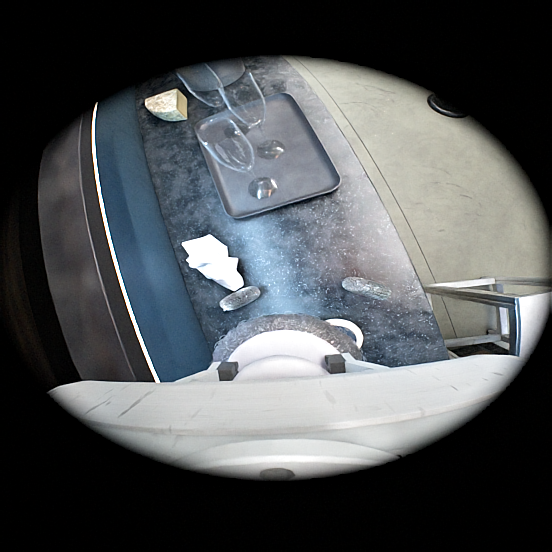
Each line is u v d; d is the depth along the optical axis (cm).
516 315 47.6
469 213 118.2
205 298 50.9
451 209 120.5
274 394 8.1
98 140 41.0
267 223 48.7
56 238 19.7
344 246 45.2
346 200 45.5
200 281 51.3
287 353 14.9
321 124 47.1
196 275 51.6
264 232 48.7
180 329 44.7
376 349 43.1
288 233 47.6
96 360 18.1
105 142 43.0
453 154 120.5
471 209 118.0
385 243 43.6
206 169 52.3
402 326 42.3
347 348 15.2
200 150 52.9
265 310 48.0
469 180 118.4
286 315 16.8
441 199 121.7
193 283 51.7
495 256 114.5
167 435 6.0
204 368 46.1
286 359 11.9
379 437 5.3
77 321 18.7
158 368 35.4
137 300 37.7
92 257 18.5
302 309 46.4
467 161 118.7
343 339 15.6
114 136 46.4
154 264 45.4
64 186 19.9
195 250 49.6
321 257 46.0
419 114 124.8
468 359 9.1
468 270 117.5
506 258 113.0
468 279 117.3
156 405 7.6
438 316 119.9
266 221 48.7
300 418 6.5
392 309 42.9
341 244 45.3
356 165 45.3
